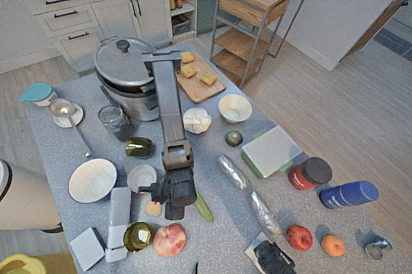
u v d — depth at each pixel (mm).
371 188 496
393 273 550
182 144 409
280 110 2052
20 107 1775
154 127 743
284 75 2373
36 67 2066
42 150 652
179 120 391
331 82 2387
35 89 711
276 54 2489
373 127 2047
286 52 2645
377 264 559
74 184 552
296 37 2662
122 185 615
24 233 1256
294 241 523
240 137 689
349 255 565
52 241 1248
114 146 685
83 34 1671
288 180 676
